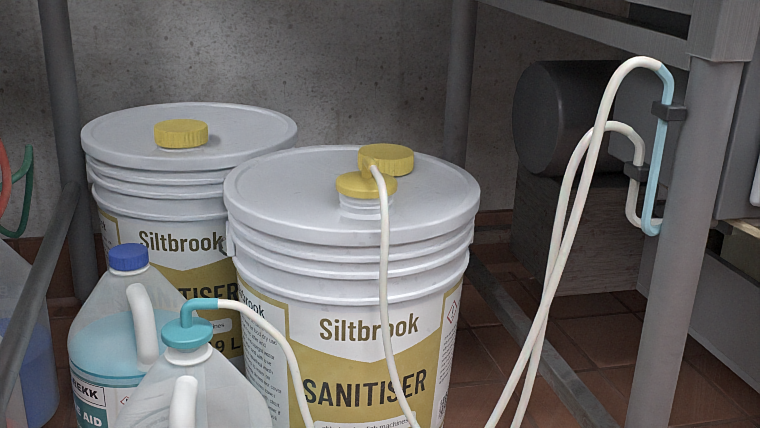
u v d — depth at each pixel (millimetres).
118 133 1082
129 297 861
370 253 797
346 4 1306
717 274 917
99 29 1226
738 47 576
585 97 976
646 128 741
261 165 972
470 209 853
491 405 1134
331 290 814
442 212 842
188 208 1014
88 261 1231
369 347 845
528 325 986
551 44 1424
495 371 1220
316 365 857
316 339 842
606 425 797
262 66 1310
